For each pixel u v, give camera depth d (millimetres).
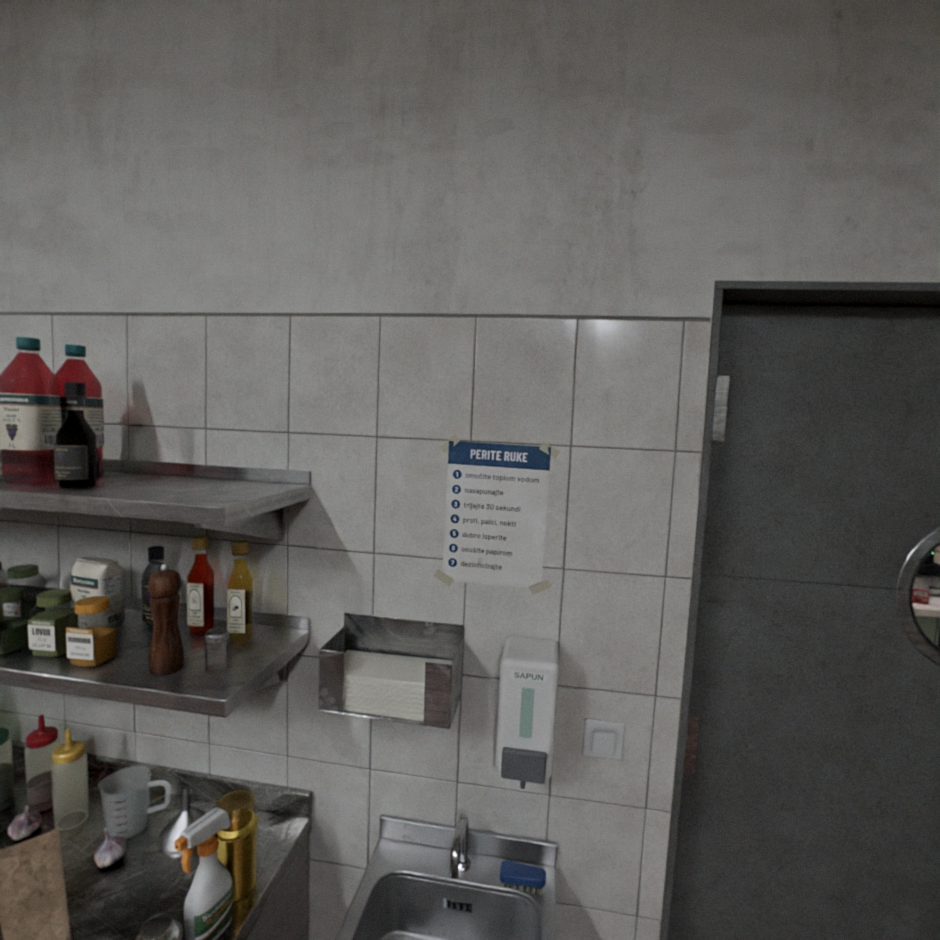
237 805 1045
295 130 1056
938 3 863
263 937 991
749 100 923
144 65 1096
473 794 1112
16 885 950
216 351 1122
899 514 1033
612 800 1066
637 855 1067
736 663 1106
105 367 1168
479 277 1023
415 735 1122
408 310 1050
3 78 1151
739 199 939
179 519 828
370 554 1104
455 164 1013
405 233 1039
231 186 1087
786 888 1127
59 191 1151
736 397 1064
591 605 1040
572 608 1047
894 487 1031
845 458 1041
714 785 1134
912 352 1007
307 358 1091
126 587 1206
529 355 1020
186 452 1153
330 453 1100
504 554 1059
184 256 1116
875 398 1024
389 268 1049
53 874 982
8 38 1142
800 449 1053
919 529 1030
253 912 939
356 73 1028
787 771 1107
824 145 911
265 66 1055
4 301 1196
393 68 1016
